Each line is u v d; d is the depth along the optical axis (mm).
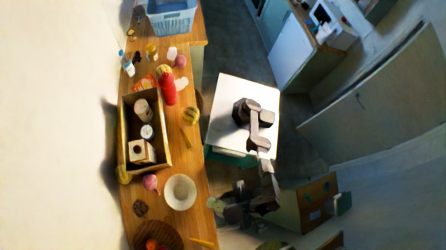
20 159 137
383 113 846
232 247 998
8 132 103
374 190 844
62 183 288
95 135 538
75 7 323
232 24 2352
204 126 1791
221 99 1053
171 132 801
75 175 363
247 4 2583
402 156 750
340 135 1423
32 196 155
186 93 874
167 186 676
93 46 516
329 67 1563
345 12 1162
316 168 1849
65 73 337
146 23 997
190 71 919
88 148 472
